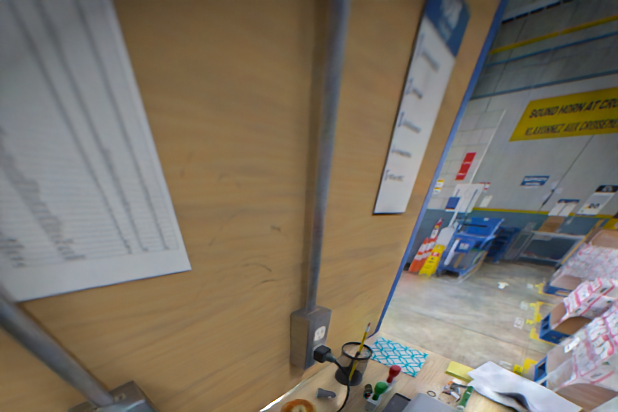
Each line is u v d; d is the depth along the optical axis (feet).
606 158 14.770
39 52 0.303
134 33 0.350
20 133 0.330
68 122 0.356
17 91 0.308
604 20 12.247
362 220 1.113
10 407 0.525
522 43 14.442
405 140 0.971
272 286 0.940
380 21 0.609
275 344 1.207
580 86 13.984
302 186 0.757
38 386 0.544
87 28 0.317
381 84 0.733
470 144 12.251
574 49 13.429
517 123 16.564
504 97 16.300
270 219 0.746
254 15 0.433
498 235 20.453
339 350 1.951
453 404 1.605
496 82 16.163
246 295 0.869
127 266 0.536
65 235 0.430
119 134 0.403
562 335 7.933
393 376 1.539
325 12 0.511
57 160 0.371
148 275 0.582
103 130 0.387
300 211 0.814
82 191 0.413
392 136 0.905
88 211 0.434
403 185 1.169
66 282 0.472
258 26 0.447
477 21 0.867
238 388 1.195
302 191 0.769
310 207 0.835
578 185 16.191
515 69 15.296
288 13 0.467
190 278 0.672
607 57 12.866
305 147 0.681
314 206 0.790
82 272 0.482
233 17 0.416
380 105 0.782
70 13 0.301
